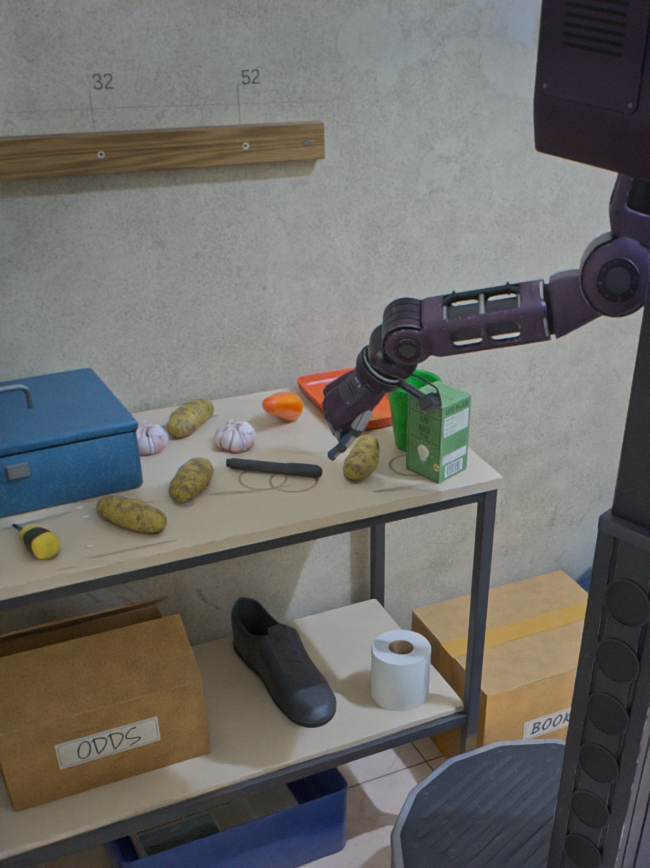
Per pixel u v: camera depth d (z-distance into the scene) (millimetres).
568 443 2220
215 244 1633
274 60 1530
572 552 2410
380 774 2214
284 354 1792
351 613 2101
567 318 1321
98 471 1478
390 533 2119
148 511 1424
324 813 1956
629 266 1276
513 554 2321
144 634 1662
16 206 1470
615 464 2322
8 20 1350
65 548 1400
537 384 2093
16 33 1361
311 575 2080
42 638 1746
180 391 1737
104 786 1701
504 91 1726
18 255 1506
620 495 1210
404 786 2193
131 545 1416
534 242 1911
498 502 2215
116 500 1432
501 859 1730
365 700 1906
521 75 1725
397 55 1611
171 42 1453
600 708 1367
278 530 1481
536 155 1817
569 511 2333
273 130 1564
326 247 1724
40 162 1438
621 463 1189
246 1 1470
